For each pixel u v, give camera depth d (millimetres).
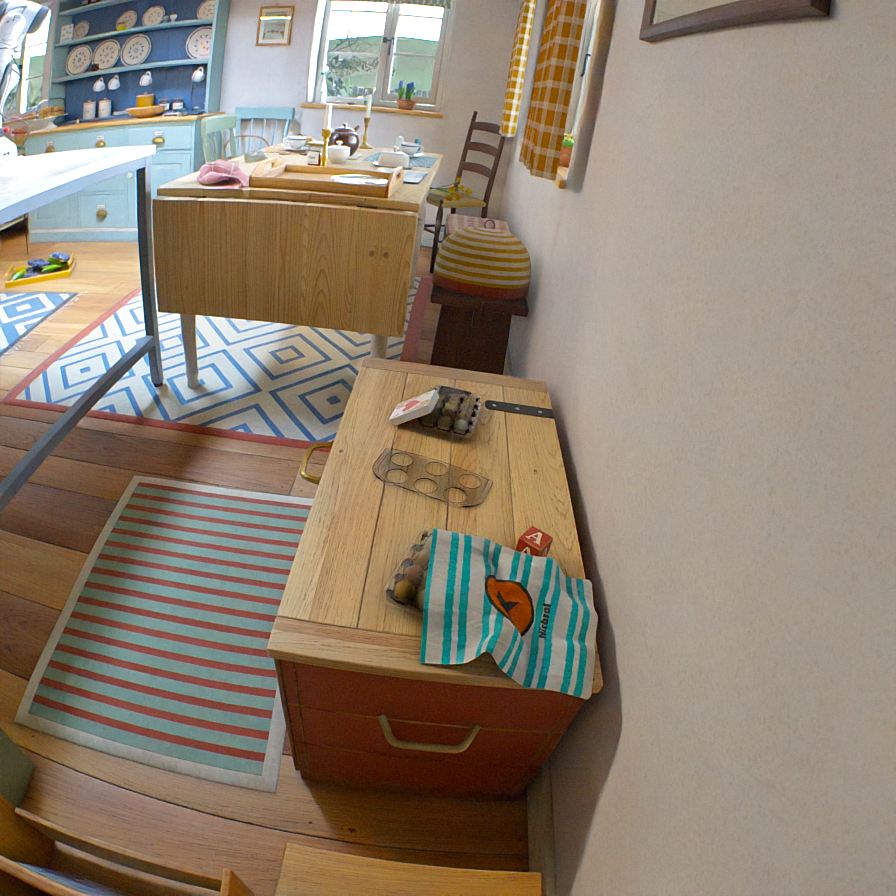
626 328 911
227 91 3250
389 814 921
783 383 453
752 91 498
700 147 645
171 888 672
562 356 1370
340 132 2197
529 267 1863
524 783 912
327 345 2412
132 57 2992
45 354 2075
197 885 662
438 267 1863
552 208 1732
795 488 419
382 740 820
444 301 1842
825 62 353
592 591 909
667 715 563
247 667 1133
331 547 833
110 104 3141
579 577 852
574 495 1109
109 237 3396
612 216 1048
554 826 832
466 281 1832
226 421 1859
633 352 866
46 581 1188
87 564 1262
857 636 310
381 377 1270
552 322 1542
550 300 1607
